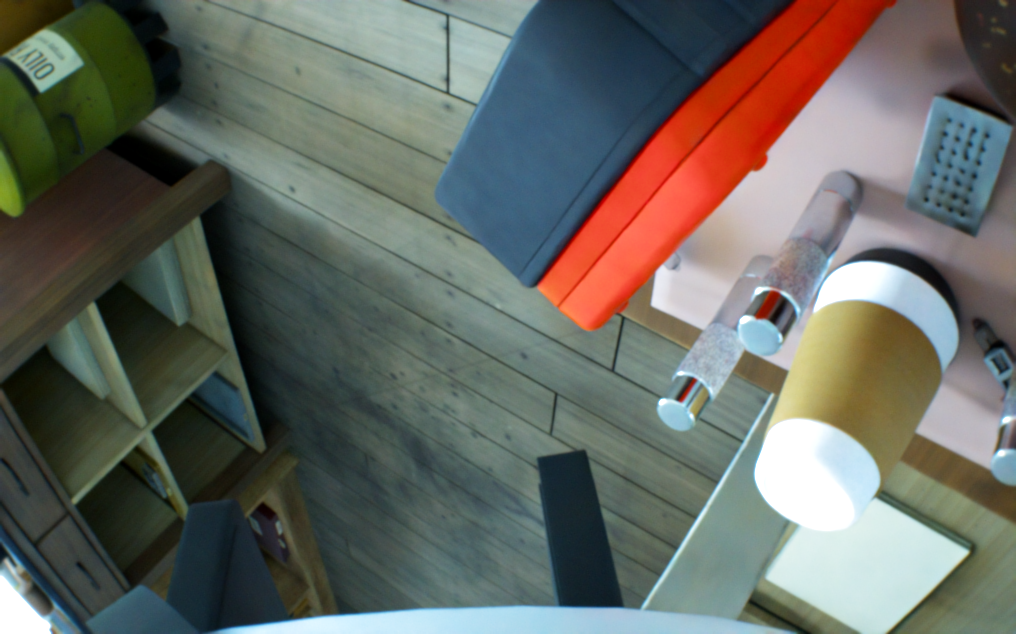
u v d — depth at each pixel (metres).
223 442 2.642
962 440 0.380
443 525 2.418
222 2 1.549
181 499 2.329
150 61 1.692
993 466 0.259
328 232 1.824
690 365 0.351
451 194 0.234
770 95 0.192
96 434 2.041
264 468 2.619
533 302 1.564
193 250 1.984
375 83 1.446
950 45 0.275
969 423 0.371
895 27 0.285
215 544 0.067
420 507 2.433
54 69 1.541
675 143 0.182
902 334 0.311
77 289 1.665
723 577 0.482
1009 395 0.272
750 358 0.437
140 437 2.058
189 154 1.984
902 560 1.038
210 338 2.256
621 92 0.181
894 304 0.319
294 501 2.961
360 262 1.821
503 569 2.372
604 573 0.060
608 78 0.181
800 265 0.300
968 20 0.198
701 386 0.345
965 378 0.359
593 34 0.181
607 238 0.210
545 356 1.642
